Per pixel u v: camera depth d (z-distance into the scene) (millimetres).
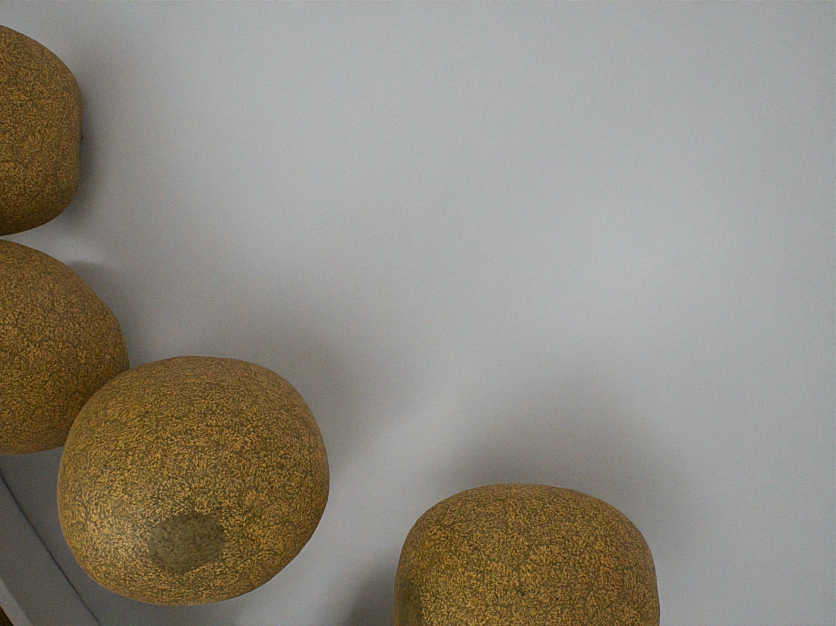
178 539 81
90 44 133
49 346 97
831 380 113
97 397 95
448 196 123
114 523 79
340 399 128
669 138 116
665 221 117
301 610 131
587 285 119
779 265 114
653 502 119
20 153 107
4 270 96
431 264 124
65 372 100
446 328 124
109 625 138
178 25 130
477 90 121
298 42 126
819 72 111
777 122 113
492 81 120
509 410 123
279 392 103
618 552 92
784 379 115
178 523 81
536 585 84
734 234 115
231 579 88
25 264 101
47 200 116
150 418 85
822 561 115
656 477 119
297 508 91
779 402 115
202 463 83
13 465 140
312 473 95
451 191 123
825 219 112
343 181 126
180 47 130
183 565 83
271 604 132
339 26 124
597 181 118
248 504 86
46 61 112
